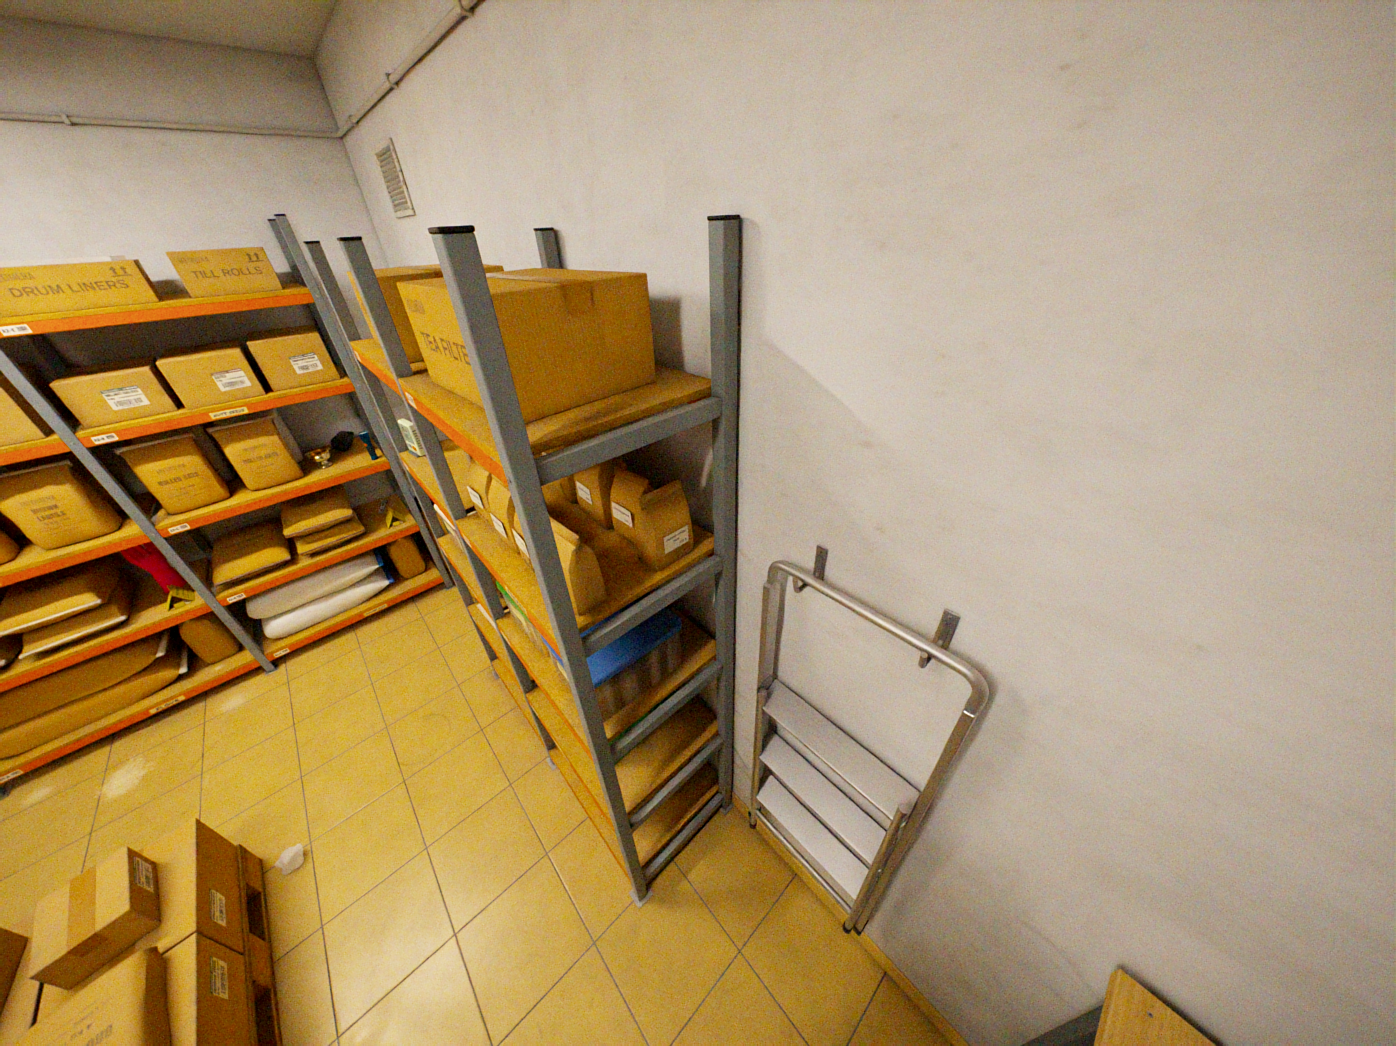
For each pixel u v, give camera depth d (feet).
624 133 2.677
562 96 2.951
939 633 2.394
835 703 3.334
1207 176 1.203
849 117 1.773
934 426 1.999
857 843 3.450
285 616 7.846
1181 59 1.162
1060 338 1.560
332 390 6.914
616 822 3.853
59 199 5.667
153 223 6.209
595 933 4.720
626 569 3.264
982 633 2.222
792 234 2.141
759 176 2.149
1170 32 1.159
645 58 2.364
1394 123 0.994
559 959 4.564
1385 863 1.471
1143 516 1.582
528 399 2.311
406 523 8.503
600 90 2.684
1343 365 1.162
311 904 5.038
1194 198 1.233
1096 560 1.740
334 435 8.487
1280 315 1.204
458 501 3.898
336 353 7.929
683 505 3.173
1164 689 1.740
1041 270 1.527
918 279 1.816
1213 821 1.793
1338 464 1.229
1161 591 1.628
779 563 2.912
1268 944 1.820
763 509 3.079
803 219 2.072
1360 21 0.978
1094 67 1.273
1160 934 2.148
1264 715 1.550
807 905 4.834
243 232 6.783
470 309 1.625
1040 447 1.731
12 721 6.136
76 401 5.433
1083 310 1.488
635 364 2.714
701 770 5.694
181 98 5.979
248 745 6.684
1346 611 1.321
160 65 5.782
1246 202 1.174
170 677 7.099
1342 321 1.138
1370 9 0.965
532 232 3.910
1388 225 1.044
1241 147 1.148
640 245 2.956
